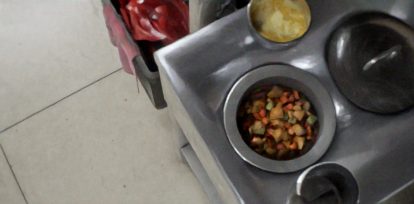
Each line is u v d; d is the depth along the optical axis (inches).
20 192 65.06
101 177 65.85
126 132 67.51
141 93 68.98
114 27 54.82
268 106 36.79
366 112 36.18
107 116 68.05
